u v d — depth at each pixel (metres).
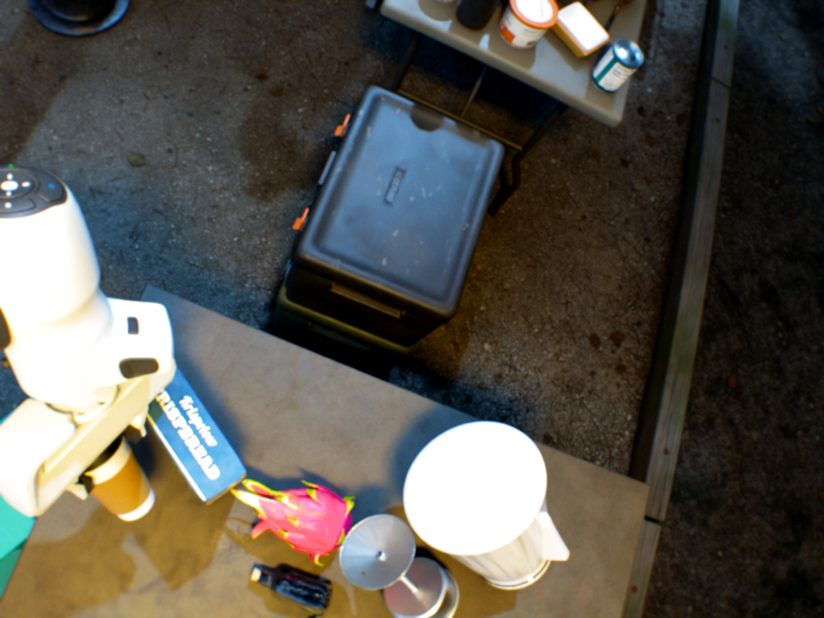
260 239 1.956
